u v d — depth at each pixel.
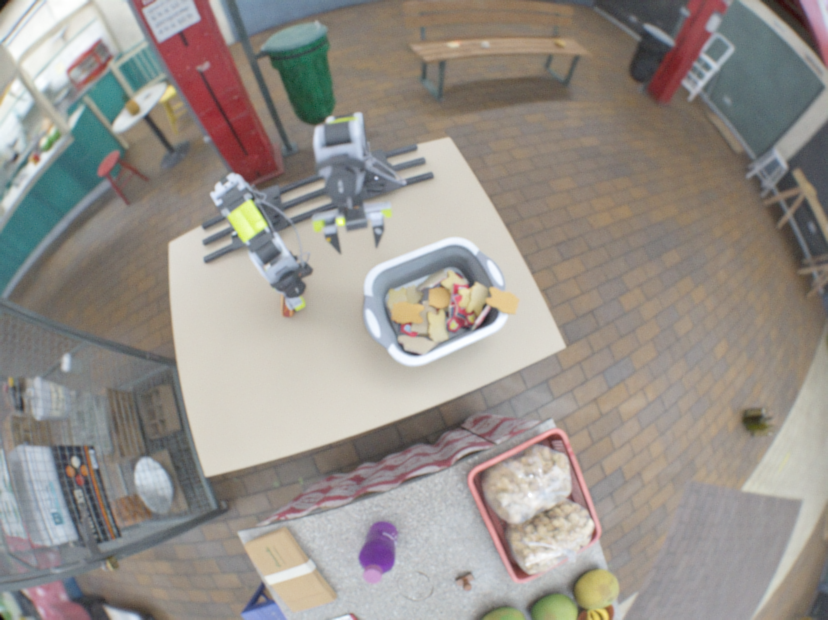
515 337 0.888
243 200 0.621
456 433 1.392
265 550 0.671
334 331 0.885
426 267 0.876
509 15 1.917
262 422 0.805
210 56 1.030
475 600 0.666
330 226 0.623
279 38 1.263
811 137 1.284
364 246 0.962
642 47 1.973
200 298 0.907
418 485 0.777
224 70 1.158
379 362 0.863
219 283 0.923
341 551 0.712
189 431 1.462
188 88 1.126
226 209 0.608
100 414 1.136
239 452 0.776
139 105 1.525
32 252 1.828
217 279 0.927
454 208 1.006
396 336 0.837
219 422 0.798
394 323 0.864
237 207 0.620
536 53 2.032
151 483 1.320
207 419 0.798
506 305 0.775
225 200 0.598
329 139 0.506
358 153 0.511
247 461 0.770
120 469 1.348
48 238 1.932
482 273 0.835
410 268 0.850
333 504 0.799
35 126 1.502
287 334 0.880
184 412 1.492
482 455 0.802
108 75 1.793
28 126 1.361
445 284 0.832
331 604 0.652
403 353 0.774
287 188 1.005
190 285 0.920
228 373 0.841
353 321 0.894
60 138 1.296
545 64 2.583
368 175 0.961
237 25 1.040
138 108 1.461
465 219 0.995
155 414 1.482
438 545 0.725
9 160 1.299
